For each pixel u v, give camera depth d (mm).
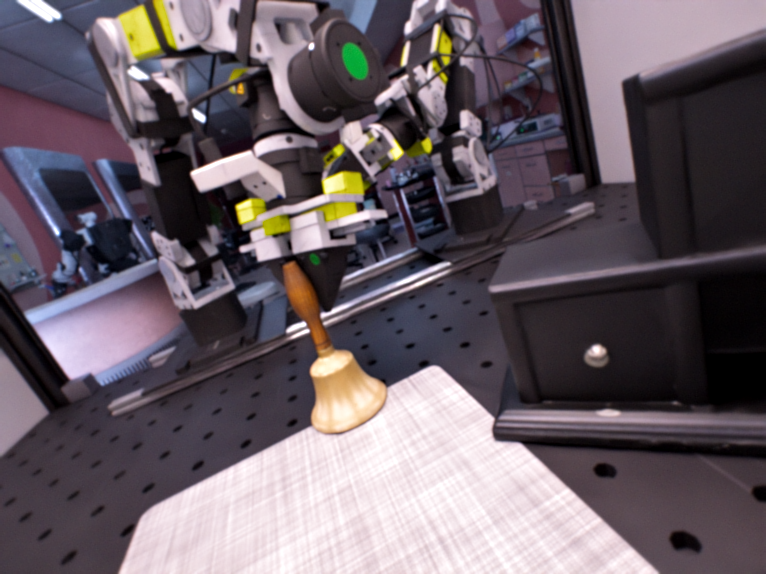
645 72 179
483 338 427
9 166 3514
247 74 329
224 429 439
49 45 3507
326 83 280
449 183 702
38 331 1164
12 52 3441
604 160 833
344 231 323
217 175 282
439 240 790
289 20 314
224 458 386
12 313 687
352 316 634
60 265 2933
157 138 481
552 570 194
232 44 306
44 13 2953
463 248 672
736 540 181
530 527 218
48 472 493
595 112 805
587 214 685
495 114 4291
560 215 659
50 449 559
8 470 542
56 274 3070
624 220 608
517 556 206
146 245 5403
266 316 714
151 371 736
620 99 738
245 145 11714
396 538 240
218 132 9596
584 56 776
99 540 337
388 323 556
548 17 775
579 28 762
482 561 210
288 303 777
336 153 470
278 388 487
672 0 588
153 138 472
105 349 1251
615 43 703
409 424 335
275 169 339
